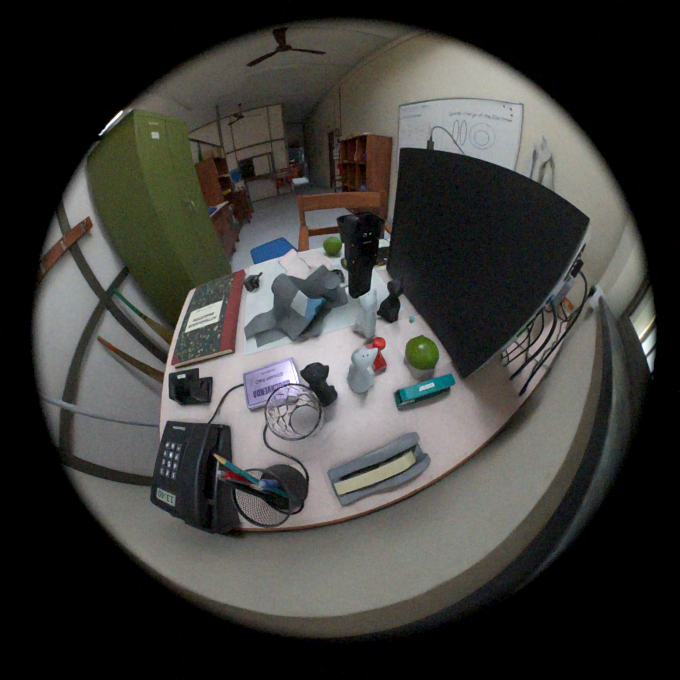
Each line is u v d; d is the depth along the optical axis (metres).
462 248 0.230
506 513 0.055
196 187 0.906
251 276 0.471
